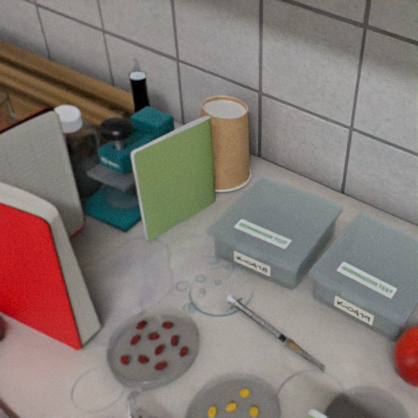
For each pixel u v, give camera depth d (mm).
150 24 769
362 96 668
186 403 494
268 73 718
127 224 650
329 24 635
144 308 569
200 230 671
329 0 618
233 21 698
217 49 736
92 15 814
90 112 763
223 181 722
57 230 436
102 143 780
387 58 624
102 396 488
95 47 851
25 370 497
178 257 631
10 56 852
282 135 767
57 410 472
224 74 755
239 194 735
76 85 813
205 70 770
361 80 656
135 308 567
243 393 502
